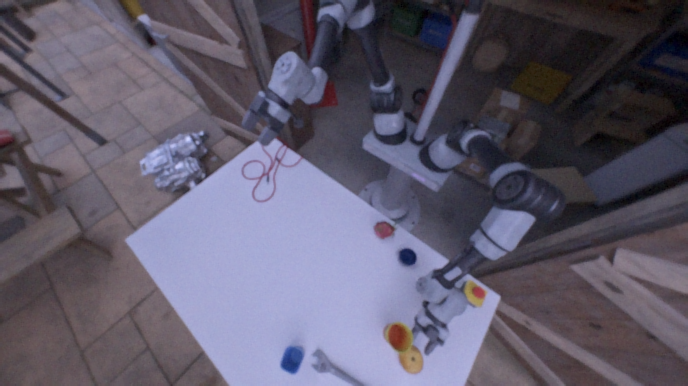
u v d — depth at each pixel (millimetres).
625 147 2055
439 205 1889
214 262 905
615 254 595
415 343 761
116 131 2371
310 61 603
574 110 2480
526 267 890
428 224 1802
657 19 1763
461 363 732
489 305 818
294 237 956
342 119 2435
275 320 799
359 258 908
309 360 739
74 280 1604
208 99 1890
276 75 542
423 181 1099
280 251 926
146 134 2343
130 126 2408
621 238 589
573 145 2218
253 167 1149
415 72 2870
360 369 726
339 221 992
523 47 2718
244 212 1018
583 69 2508
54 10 3908
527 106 1859
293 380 713
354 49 3166
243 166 1144
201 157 2179
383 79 943
